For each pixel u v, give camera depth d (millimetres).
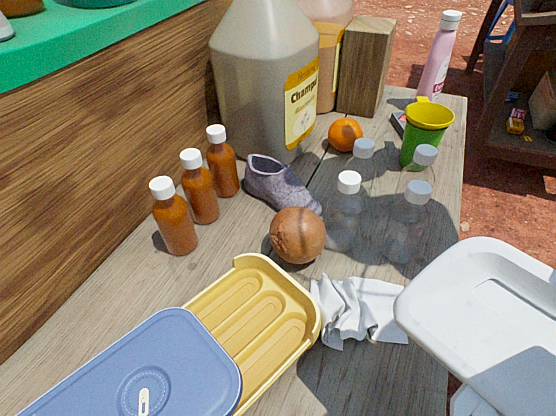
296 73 485
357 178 379
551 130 1519
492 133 1592
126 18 379
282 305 389
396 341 360
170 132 503
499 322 177
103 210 424
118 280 428
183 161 420
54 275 382
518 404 162
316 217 406
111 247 454
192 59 507
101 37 357
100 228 428
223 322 370
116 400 286
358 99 676
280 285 396
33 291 363
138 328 336
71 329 382
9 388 342
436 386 329
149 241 472
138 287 419
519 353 169
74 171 371
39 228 350
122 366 306
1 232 317
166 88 472
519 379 165
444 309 188
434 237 463
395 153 605
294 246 389
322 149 620
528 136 1566
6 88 290
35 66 305
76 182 378
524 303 179
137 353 314
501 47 2354
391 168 574
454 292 190
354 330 370
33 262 354
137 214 484
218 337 365
